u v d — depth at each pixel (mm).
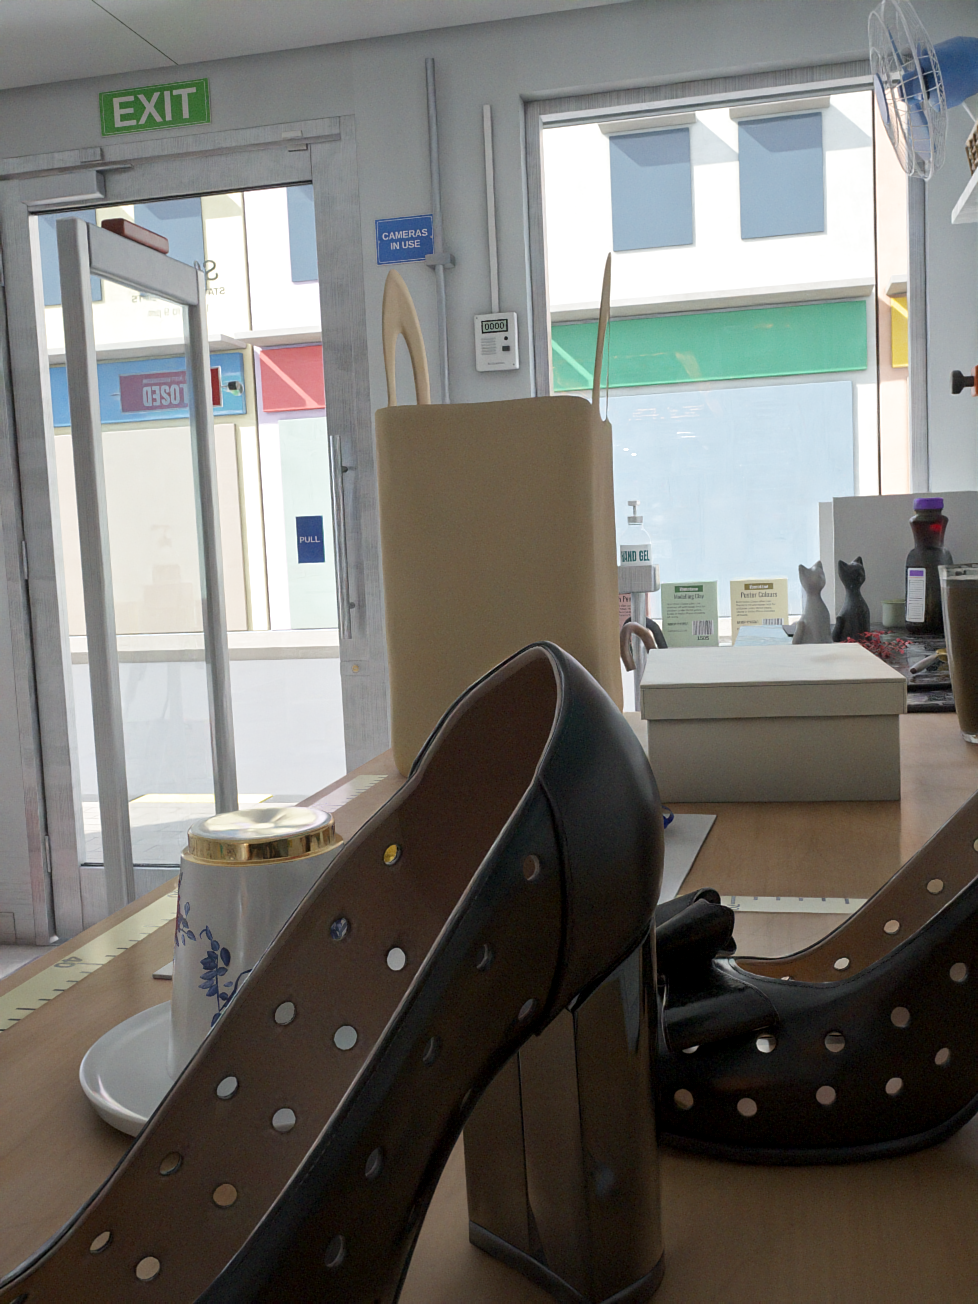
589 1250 270
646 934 278
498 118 2963
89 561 1670
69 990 500
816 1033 337
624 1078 273
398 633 885
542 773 255
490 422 865
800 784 768
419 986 231
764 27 2812
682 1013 342
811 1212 316
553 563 861
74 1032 456
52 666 3404
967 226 2760
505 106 2957
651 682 781
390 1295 235
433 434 870
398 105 3013
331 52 3036
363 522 3136
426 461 871
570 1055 267
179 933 396
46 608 3390
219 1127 274
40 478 3356
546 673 291
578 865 256
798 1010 341
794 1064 336
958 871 395
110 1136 374
